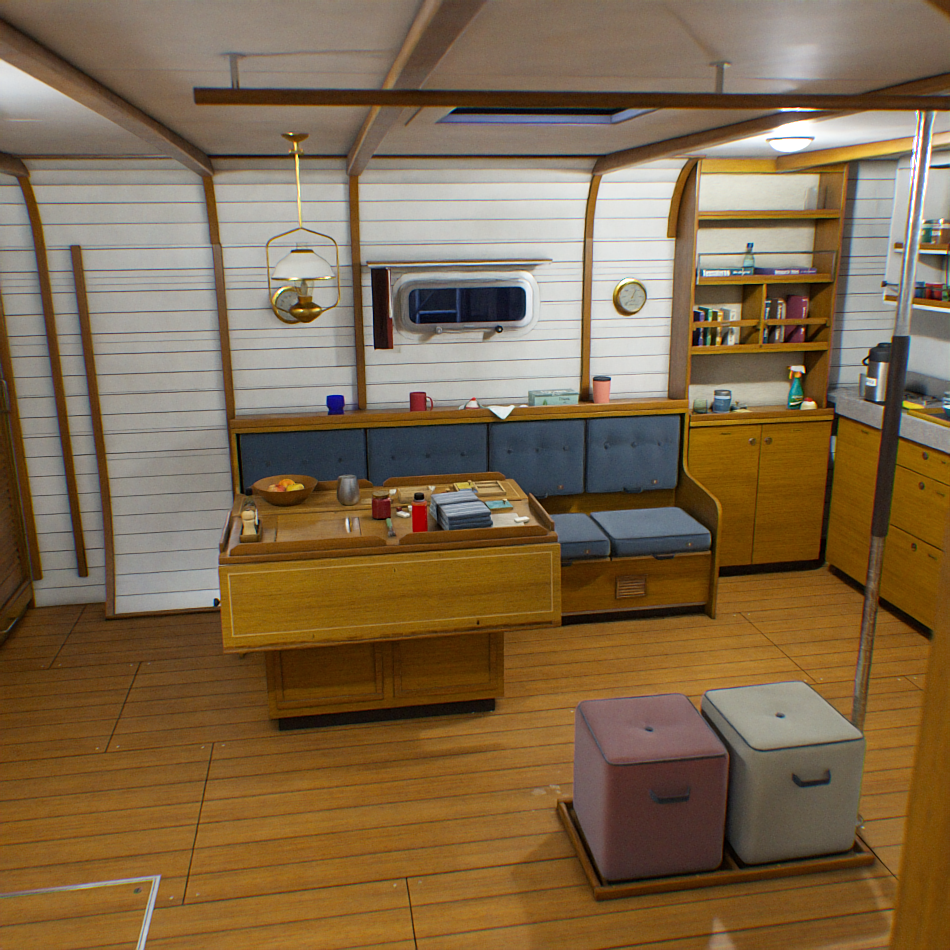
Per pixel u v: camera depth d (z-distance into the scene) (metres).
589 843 2.631
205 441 4.358
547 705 3.480
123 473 4.329
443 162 4.006
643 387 4.648
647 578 4.144
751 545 4.651
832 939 2.334
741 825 2.562
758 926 2.380
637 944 2.329
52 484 4.294
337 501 3.617
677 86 1.983
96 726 3.370
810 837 2.579
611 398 4.636
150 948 2.330
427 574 3.112
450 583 3.130
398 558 3.086
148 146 3.310
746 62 1.691
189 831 2.779
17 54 1.376
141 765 3.123
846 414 4.422
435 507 3.362
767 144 3.540
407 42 1.402
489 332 4.438
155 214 4.034
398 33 1.398
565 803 2.851
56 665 3.843
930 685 0.853
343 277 4.263
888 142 3.387
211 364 4.269
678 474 4.507
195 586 4.388
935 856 0.860
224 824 2.810
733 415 4.434
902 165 4.204
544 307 4.456
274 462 4.136
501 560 3.146
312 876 2.581
